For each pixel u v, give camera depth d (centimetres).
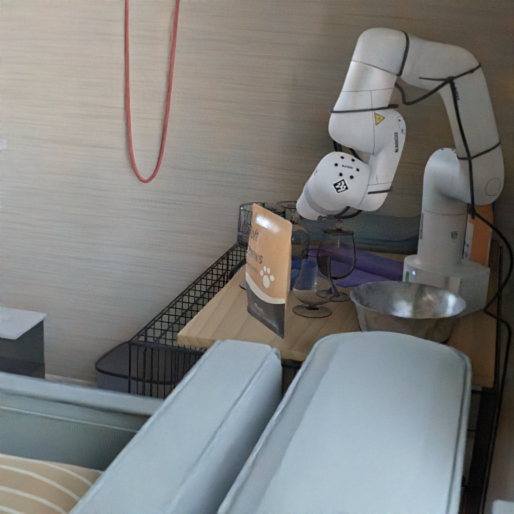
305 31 230.1
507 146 226.4
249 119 238.9
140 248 254.5
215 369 115.7
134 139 247.0
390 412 98.4
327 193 161.8
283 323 156.2
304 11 228.9
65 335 266.5
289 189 241.3
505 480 147.7
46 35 245.1
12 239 262.6
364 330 159.2
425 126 229.6
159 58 240.0
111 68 243.5
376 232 212.7
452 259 173.8
